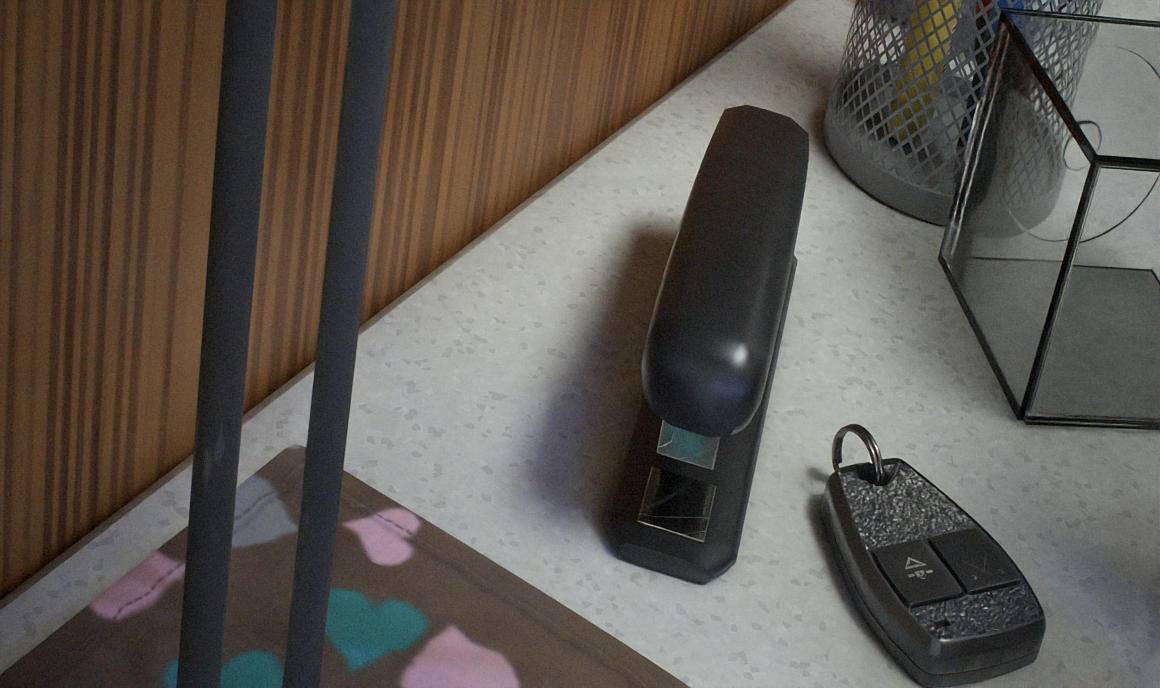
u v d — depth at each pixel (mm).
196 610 250
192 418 553
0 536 498
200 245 528
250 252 229
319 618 228
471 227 656
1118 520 604
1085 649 558
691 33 753
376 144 202
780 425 609
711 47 774
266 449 560
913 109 696
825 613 551
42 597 504
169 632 501
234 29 216
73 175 473
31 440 495
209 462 241
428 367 599
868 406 624
